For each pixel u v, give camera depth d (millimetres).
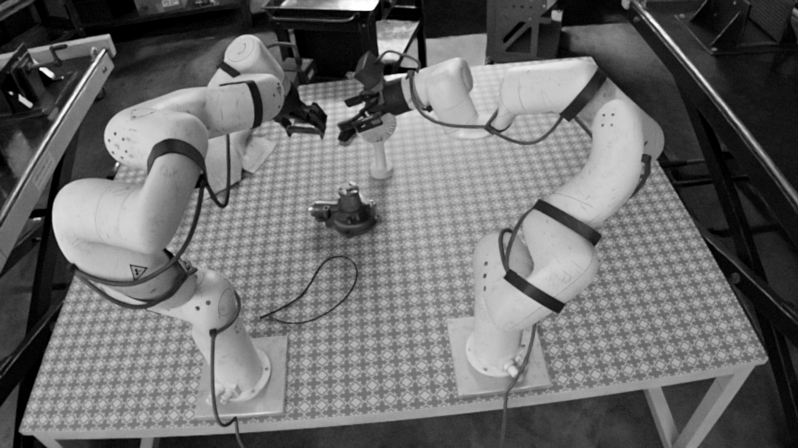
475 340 1134
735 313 1203
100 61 2189
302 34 2309
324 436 1876
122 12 4145
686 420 1795
